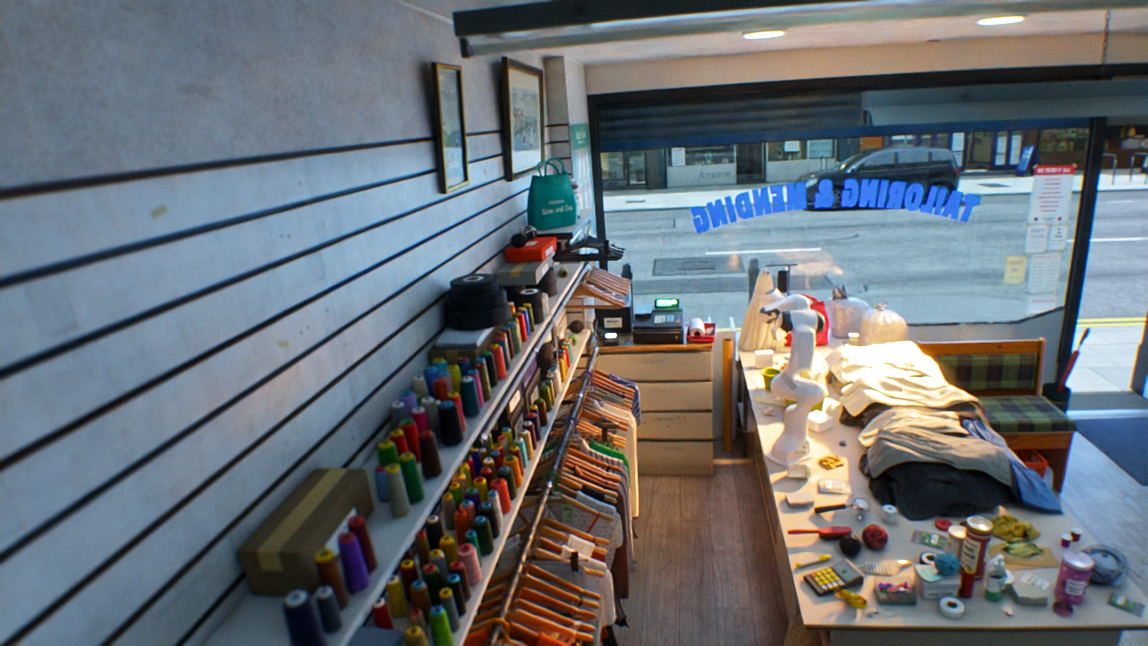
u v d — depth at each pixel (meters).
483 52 1.485
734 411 4.758
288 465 1.224
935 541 2.304
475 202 2.399
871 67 4.190
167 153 0.943
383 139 1.661
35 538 0.719
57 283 0.762
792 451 2.934
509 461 2.025
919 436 2.682
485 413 1.728
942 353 4.141
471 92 2.380
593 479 2.536
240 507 1.083
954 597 2.032
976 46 4.045
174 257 0.955
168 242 0.943
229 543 1.051
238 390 1.091
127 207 0.869
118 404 0.851
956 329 4.313
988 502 2.433
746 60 4.298
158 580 0.899
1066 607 1.921
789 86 4.303
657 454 4.352
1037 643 1.939
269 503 1.162
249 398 1.118
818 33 3.340
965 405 3.024
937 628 1.940
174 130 0.957
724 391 4.523
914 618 1.978
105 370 0.828
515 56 3.040
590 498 2.415
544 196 3.047
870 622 1.983
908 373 3.491
